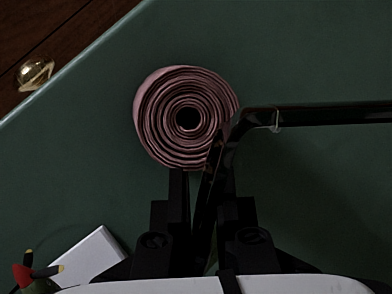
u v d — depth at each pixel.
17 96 1.172
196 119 0.403
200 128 0.384
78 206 0.448
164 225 0.274
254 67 0.451
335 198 0.465
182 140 0.384
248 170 0.457
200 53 0.447
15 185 0.443
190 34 0.445
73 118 0.442
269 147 0.457
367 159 0.465
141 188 0.451
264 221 0.462
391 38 0.459
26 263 0.345
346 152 0.463
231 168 0.292
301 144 0.459
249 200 0.287
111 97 0.444
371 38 0.457
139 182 0.451
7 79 1.167
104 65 0.441
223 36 0.447
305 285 0.222
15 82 0.507
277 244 0.464
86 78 0.441
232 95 0.383
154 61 0.444
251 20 0.448
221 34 0.447
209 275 0.462
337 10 0.453
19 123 0.439
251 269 0.241
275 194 0.461
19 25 1.161
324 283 0.223
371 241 0.471
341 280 0.224
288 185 0.461
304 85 0.456
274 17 0.449
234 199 0.272
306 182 0.462
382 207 0.469
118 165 0.448
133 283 0.226
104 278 0.247
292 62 0.453
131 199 0.451
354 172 0.465
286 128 0.457
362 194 0.467
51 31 1.167
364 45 0.457
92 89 0.442
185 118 0.444
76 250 0.448
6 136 0.439
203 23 0.445
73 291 0.224
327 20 0.453
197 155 0.385
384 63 0.460
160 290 0.221
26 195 0.444
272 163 0.459
